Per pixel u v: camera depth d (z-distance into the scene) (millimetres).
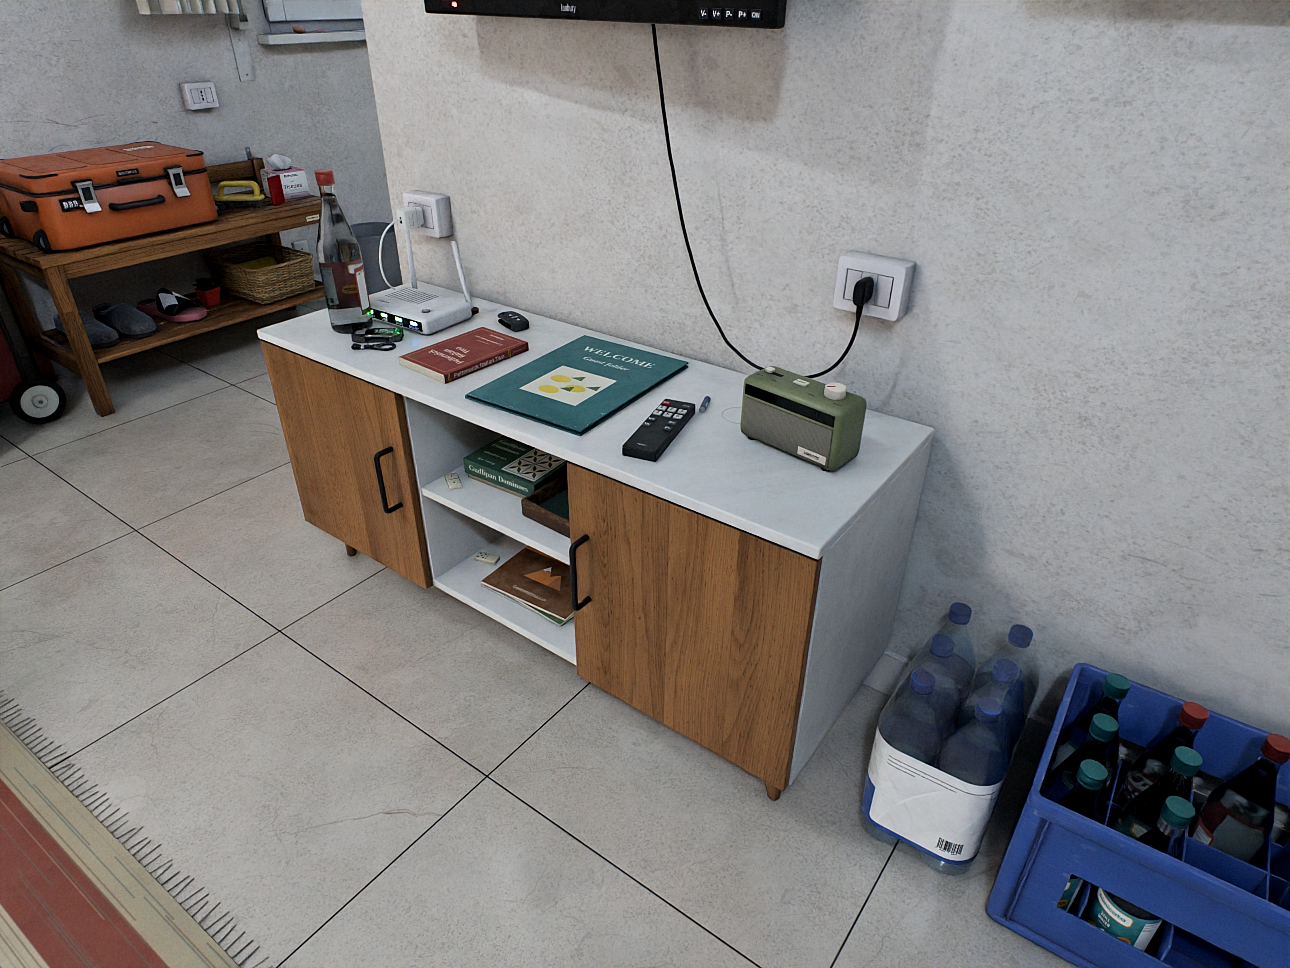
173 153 2475
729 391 1362
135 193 2384
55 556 1888
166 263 2929
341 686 1546
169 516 2033
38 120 2502
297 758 1402
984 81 1033
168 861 1234
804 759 1248
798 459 1168
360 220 3506
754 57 1196
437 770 1383
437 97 1604
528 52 1431
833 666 1212
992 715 1086
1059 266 1070
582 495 1208
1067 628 1276
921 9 1042
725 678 1187
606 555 1233
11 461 2259
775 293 1337
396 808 1319
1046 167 1032
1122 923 1049
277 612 1726
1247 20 865
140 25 2637
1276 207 914
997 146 1055
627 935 1146
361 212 3497
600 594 1283
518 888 1204
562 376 1383
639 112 1348
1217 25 881
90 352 2406
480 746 1427
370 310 1584
